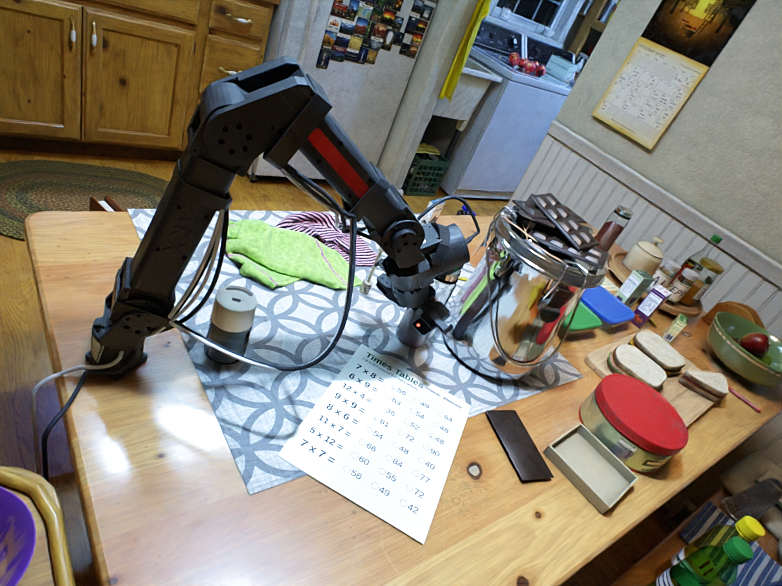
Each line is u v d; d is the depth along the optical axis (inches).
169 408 25.73
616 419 34.08
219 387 27.77
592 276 31.68
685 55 69.35
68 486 49.19
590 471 33.08
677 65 70.05
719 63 66.41
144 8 81.32
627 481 33.59
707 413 44.29
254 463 24.98
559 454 32.16
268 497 23.95
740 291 66.83
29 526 17.71
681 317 51.88
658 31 71.71
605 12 160.77
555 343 44.27
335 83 102.68
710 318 60.13
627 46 75.28
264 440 26.20
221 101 19.28
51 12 75.50
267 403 28.09
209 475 23.75
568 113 83.64
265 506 23.56
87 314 28.49
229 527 22.24
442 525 26.14
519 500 29.23
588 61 80.18
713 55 66.78
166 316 24.71
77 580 43.63
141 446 23.66
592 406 36.21
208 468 24.00
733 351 49.58
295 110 19.53
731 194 66.77
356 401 30.52
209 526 21.97
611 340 48.40
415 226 25.81
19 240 71.99
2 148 86.89
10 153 86.93
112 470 22.34
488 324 34.76
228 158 19.94
